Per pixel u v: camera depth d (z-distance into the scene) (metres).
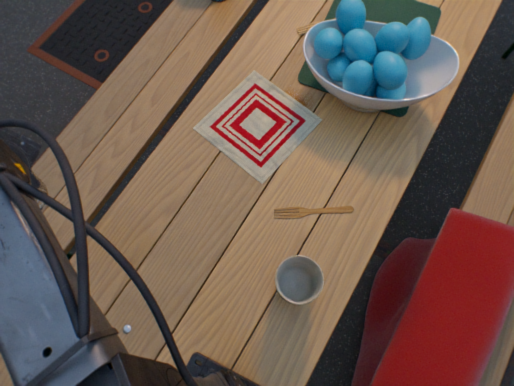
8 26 1.884
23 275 0.272
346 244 0.728
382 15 0.911
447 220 1.020
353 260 0.718
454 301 0.929
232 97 0.839
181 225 0.743
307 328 0.678
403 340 0.916
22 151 0.396
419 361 0.878
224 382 0.491
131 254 0.724
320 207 0.754
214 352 0.665
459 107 1.712
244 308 0.690
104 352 0.249
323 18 0.913
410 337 0.914
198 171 0.781
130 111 1.175
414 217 1.541
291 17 0.915
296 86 0.849
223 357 0.663
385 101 0.720
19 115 1.713
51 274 0.272
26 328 0.257
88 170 1.109
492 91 1.739
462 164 1.619
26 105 1.730
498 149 1.124
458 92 1.739
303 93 0.843
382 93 0.740
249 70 0.864
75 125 1.160
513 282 0.903
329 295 0.697
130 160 1.119
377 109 0.768
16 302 0.265
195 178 0.776
